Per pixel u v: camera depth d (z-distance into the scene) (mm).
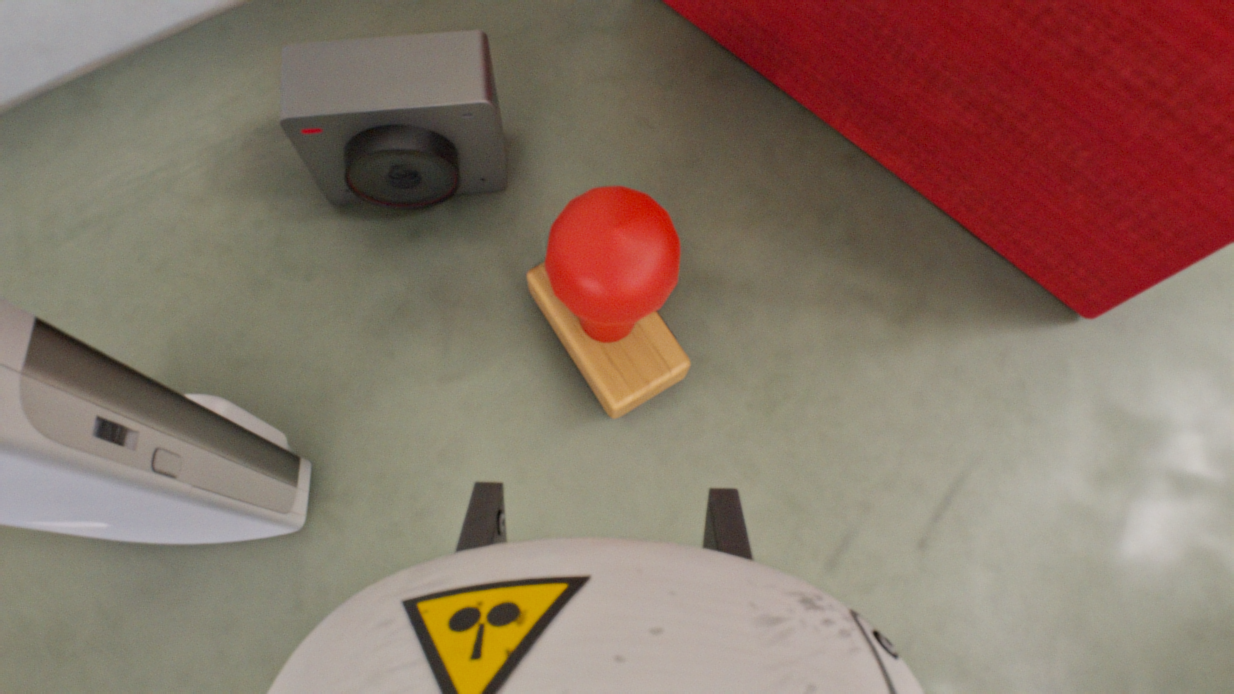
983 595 198
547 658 60
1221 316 227
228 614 189
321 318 216
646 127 241
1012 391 217
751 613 67
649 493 203
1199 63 149
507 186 232
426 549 196
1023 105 185
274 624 189
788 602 71
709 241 229
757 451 208
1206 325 226
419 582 73
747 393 213
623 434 208
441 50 193
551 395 211
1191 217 174
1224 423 216
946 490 206
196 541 186
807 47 223
